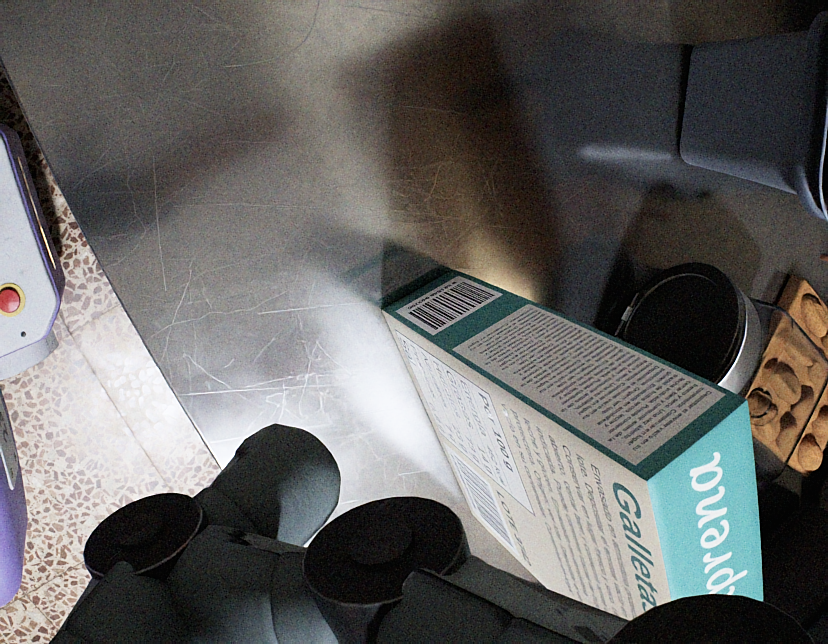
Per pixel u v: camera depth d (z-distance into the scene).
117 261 0.337
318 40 0.347
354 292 0.394
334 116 0.362
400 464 0.436
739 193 0.495
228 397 0.380
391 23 0.359
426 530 0.068
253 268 0.367
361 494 0.431
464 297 0.373
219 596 0.069
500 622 0.054
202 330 0.365
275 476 0.088
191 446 1.318
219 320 0.367
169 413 1.284
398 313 0.388
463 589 0.058
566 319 0.313
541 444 0.277
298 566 0.068
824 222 0.550
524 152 0.412
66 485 1.233
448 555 0.063
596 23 0.408
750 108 0.390
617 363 0.269
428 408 0.422
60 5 0.289
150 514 0.080
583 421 0.247
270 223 0.364
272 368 0.386
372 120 0.371
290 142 0.357
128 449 1.268
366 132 0.371
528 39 0.393
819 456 0.583
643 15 0.420
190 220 0.347
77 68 0.303
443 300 0.380
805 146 0.337
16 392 1.152
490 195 0.411
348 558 0.066
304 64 0.348
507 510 0.377
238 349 0.376
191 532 0.076
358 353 0.405
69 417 1.206
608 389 0.257
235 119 0.342
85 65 0.304
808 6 0.482
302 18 0.340
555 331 0.308
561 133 0.419
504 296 0.356
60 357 1.172
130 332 1.215
